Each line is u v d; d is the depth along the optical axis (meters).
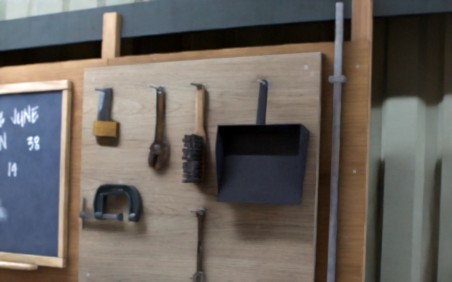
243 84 1.963
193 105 2.033
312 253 1.881
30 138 2.306
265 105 1.889
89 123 2.198
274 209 1.927
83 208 2.192
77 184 2.244
